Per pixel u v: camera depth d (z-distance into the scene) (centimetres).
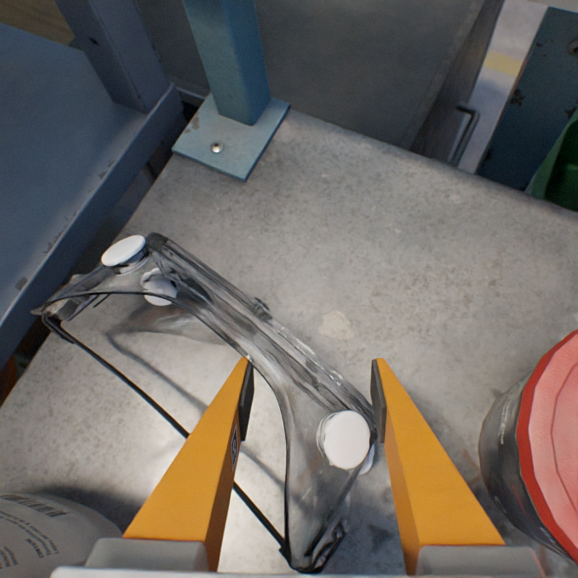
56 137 38.8
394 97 52.3
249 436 27.3
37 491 27.1
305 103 53.0
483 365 27.6
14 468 27.7
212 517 13.5
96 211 37.5
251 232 31.9
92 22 31.0
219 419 17.0
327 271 30.5
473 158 132.0
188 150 34.1
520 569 11.2
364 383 27.8
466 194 31.6
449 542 12.3
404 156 33.0
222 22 26.6
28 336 68.8
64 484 27.2
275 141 34.4
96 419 28.3
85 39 33.2
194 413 28.0
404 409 17.4
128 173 39.1
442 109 62.2
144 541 12.1
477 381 27.3
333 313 29.4
